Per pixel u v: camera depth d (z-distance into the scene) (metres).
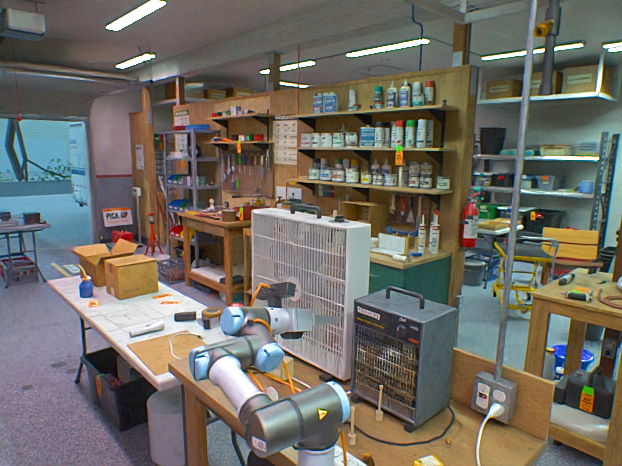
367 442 1.174
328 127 4.106
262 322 0.952
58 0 3.787
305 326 1.049
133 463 2.293
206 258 6.088
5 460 2.289
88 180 7.263
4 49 5.679
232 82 8.388
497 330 4.120
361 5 3.602
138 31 4.787
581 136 6.503
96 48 5.606
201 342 2.058
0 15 3.600
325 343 1.663
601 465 2.316
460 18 2.481
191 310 2.468
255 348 0.887
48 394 2.923
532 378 1.190
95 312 2.408
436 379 1.240
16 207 12.180
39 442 2.439
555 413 2.454
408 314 1.206
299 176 4.251
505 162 7.386
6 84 5.551
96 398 2.781
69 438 2.480
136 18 4.152
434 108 3.053
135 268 2.651
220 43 5.166
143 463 2.295
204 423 1.596
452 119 3.186
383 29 3.668
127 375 2.802
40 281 5.421
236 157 5.228
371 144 3.607
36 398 2.872
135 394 2.553
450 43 5.131
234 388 0.764
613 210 6.309
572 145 6.239
